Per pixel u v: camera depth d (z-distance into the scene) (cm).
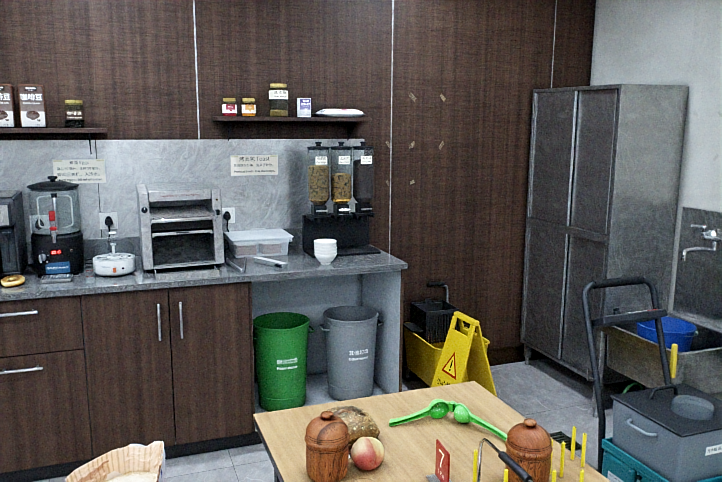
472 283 419.0
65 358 281.0
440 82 387.0
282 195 364.4
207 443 318.5
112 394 290.6
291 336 327.8
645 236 358.7
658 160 352.7
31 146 316.7
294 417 191.1
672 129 352.4
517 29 398.8
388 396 206.0
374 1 364.6
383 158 382.7
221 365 305.9
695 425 217.7
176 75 335.0
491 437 179.8
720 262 338.2
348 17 361.0
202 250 321.2
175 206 328.5
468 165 403.2
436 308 408.4
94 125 325.6
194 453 317.1
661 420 221.2
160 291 290.2
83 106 322.4
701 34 341.9
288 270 310.4
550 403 377.0
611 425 350.3
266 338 327.5
